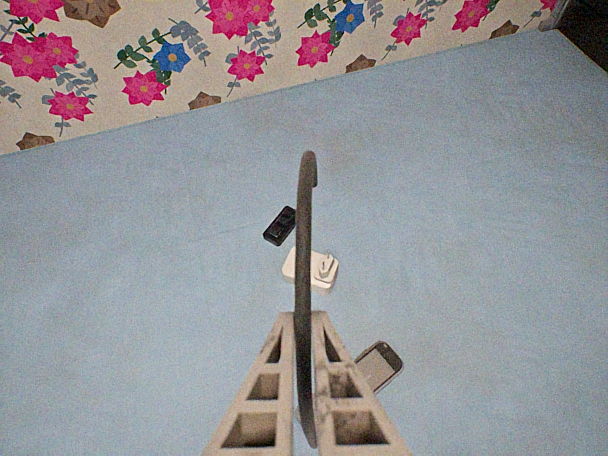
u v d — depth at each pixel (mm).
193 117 824
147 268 640
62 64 686
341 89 844
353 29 788
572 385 512
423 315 572
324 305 589
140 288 622
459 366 532
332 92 840
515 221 647
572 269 597
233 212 689
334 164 734
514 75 835
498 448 480
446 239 636
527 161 711
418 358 541
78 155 785
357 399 79
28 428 522
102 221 695
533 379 518
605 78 814
